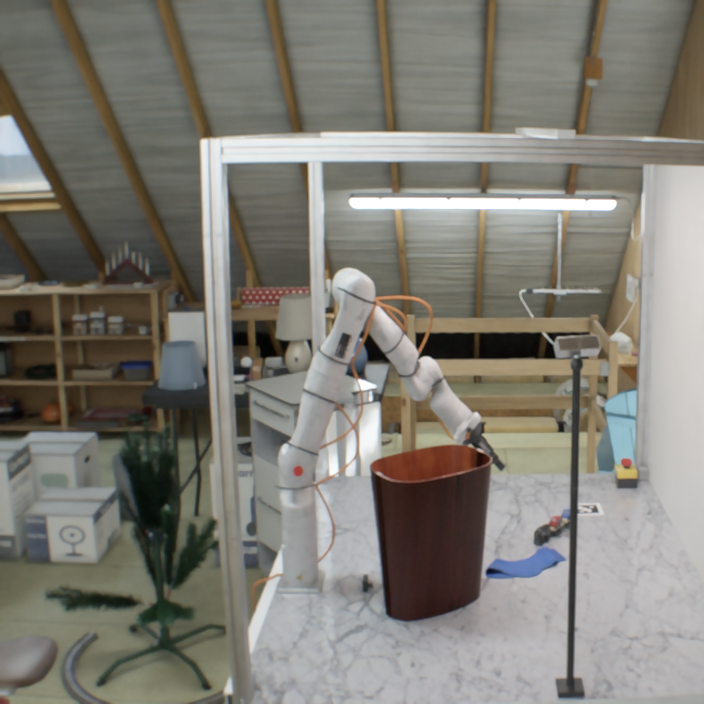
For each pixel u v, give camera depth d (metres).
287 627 2.339
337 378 2.459
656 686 2.130
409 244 7.334
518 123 6.138
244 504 4.669
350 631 2.336
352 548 2.805
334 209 6.868
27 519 4.582
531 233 7.277
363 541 2.855
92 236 6.954
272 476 4.267
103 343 6.870
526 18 5.322
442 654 2.248
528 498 3.225
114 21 5.081
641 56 5.635
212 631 4.093
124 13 5.037
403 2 5.165
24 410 6.888
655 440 3.297
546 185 6.750
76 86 5.508
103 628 4.044
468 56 5.574
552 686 2.126
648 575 2.678
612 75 5.774
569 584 2.060
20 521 4.674
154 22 5.127
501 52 5.560
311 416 2.450
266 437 4.413
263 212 6.840
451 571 2.419
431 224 7.104
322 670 2.156
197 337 5.112
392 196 6.464
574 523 2.032
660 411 3.214
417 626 2.373
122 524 5.153
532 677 2.161
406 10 5.220
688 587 2.608
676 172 2.955
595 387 5.641
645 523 3.036
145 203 6.486
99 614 4.162
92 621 4.095
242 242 7.019
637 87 5.877
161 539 3.770
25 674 1.399
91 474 5.268
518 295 8.102
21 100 5.559
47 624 4.031
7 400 6.653
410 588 2.371
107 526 4.825
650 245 3.301
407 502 2.307
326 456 3.325
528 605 2.497
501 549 2.829
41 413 6.830
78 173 6.262
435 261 7.565
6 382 6.410
